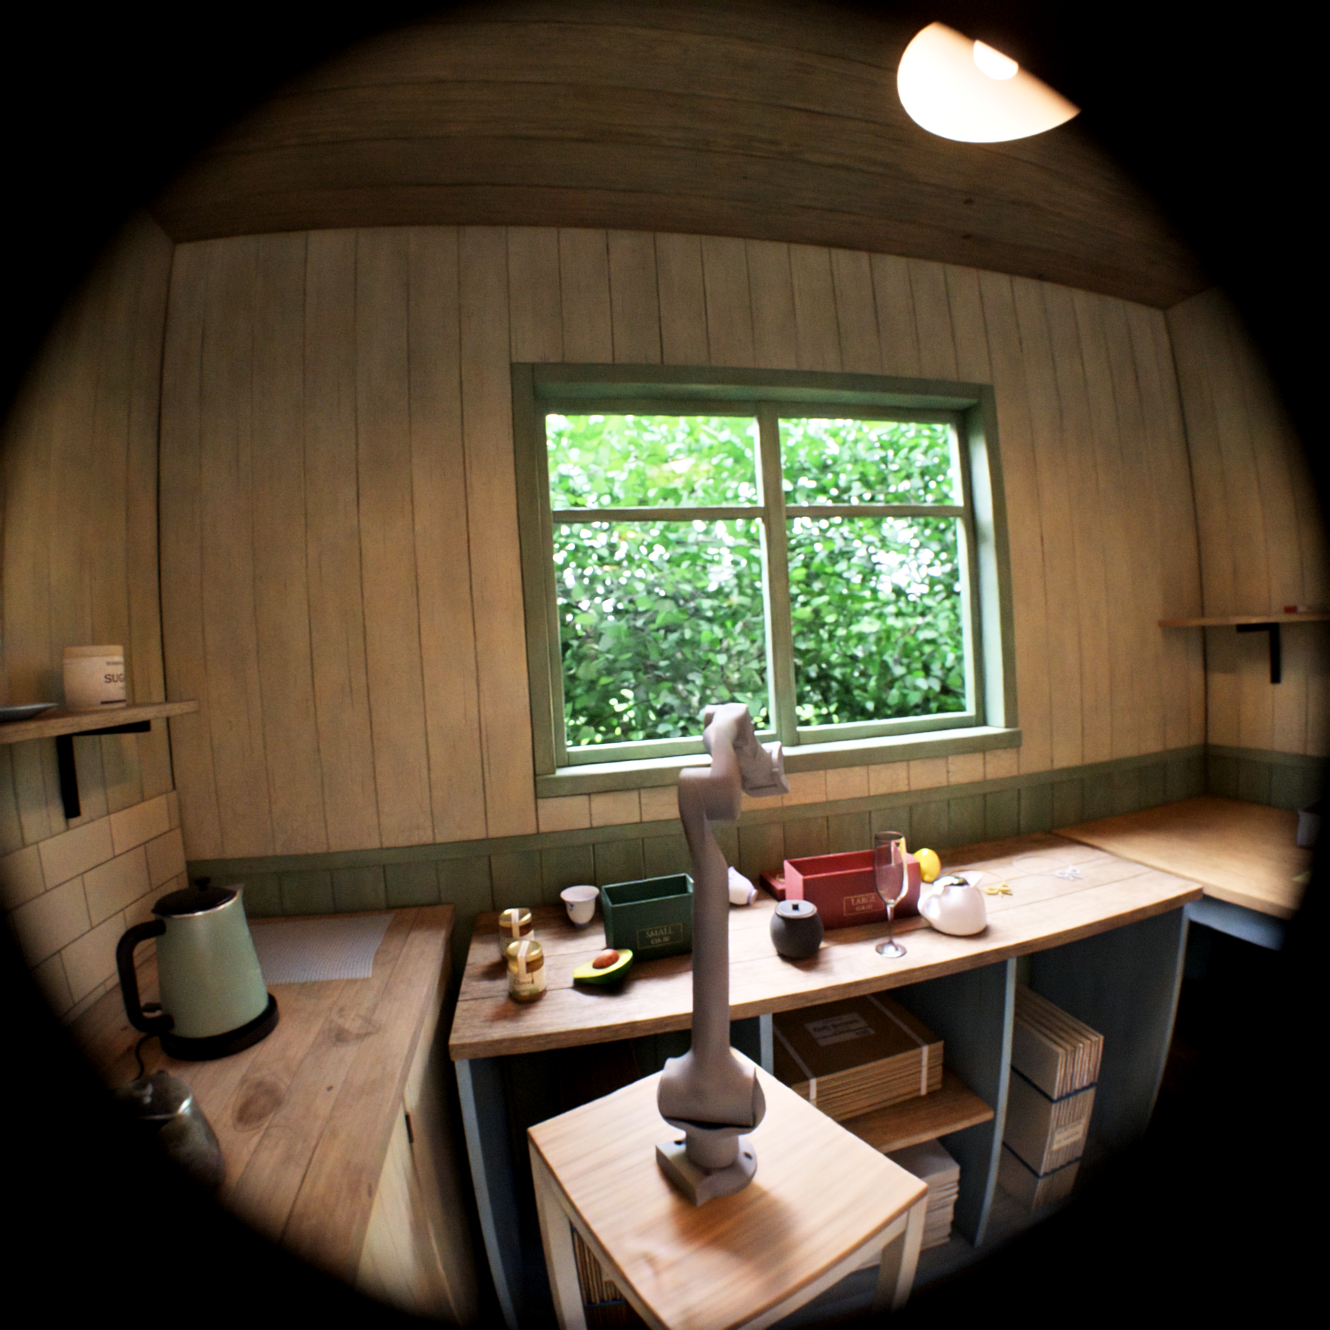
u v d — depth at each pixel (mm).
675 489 2479
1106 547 1659
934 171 1199
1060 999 1501
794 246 1481
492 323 1351
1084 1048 1139
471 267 1340
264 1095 687
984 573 1631
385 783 1318
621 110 1032
